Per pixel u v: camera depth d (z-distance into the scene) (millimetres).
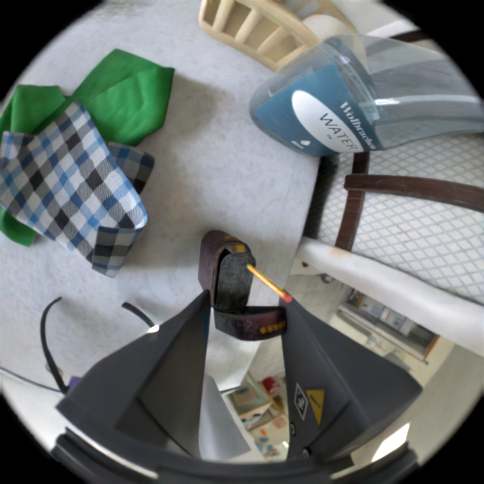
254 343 203
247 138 117
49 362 50
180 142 96
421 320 73
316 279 1962
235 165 121
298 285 1797
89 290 90
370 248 151
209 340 162
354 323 2395
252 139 120
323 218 224
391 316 1997
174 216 111
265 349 1934
